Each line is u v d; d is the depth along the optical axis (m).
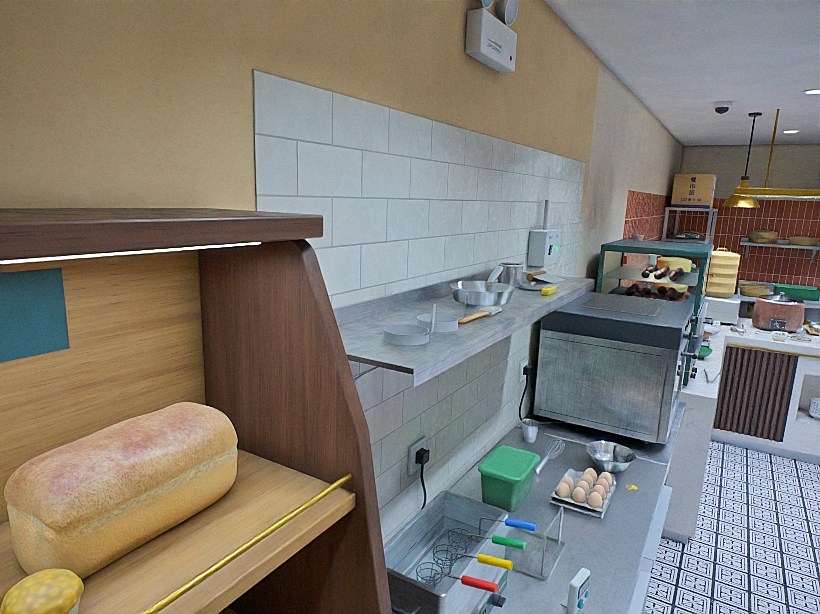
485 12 1.449
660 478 1.909
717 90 3.345
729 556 2.854
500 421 2.144
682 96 3.567
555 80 2.169
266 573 0.585
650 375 2.099
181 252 0.784
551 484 1.844
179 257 0.782
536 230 2.147
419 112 1.327
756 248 6.301
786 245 5.902
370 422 1.320
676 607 2.480
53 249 0.431
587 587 1.289
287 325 0.734
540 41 1.967
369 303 1.240
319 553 0.774
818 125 4.597
